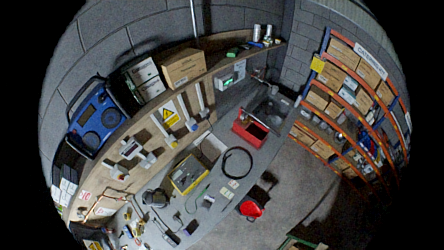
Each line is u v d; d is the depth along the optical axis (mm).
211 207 807
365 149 839
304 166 1784
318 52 1102
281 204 1451
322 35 861
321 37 897
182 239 613
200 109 989
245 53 704
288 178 1697
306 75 1521
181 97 731
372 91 468
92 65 209
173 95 453
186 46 543
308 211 1279
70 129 132
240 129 1120
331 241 681
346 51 555
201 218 747
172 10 339
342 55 632
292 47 1371
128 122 373
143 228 612
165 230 646
